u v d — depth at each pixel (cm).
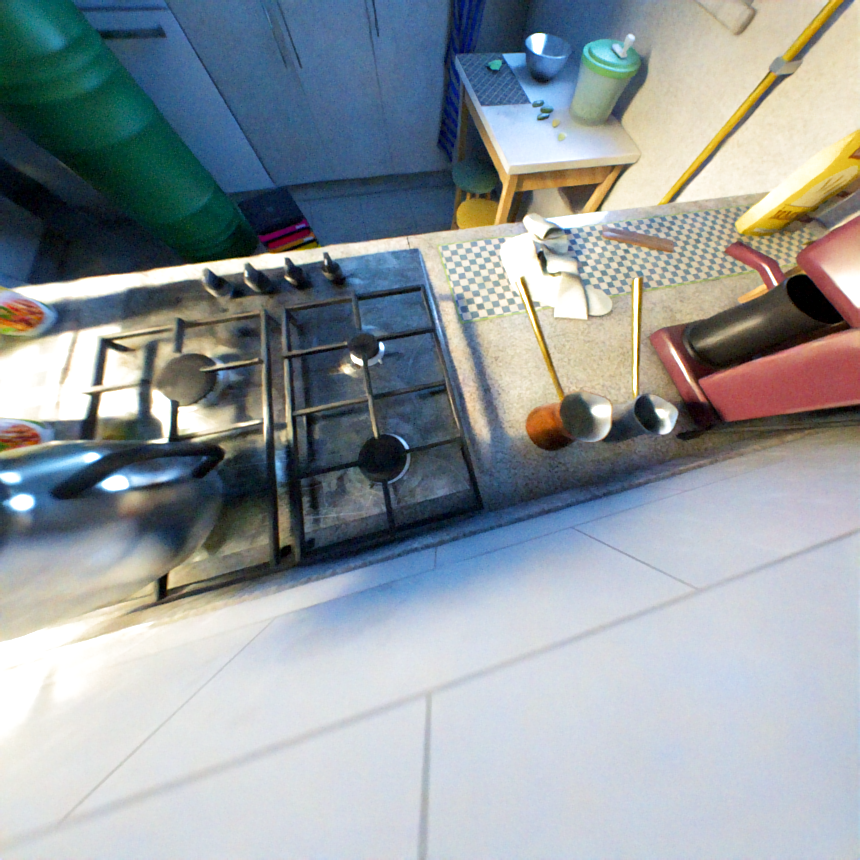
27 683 15.8
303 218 128.4
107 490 16.2
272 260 38.2
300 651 12.2
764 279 27.4
